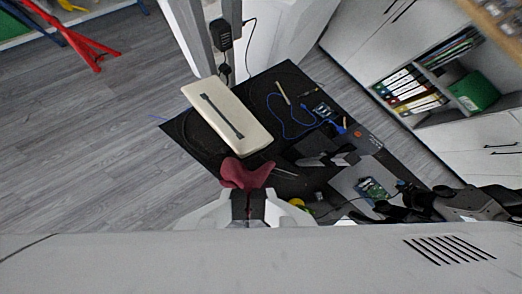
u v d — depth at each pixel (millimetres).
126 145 1199
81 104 1188
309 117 637
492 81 1120
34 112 1138
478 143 1204
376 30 1099
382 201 466
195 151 557
